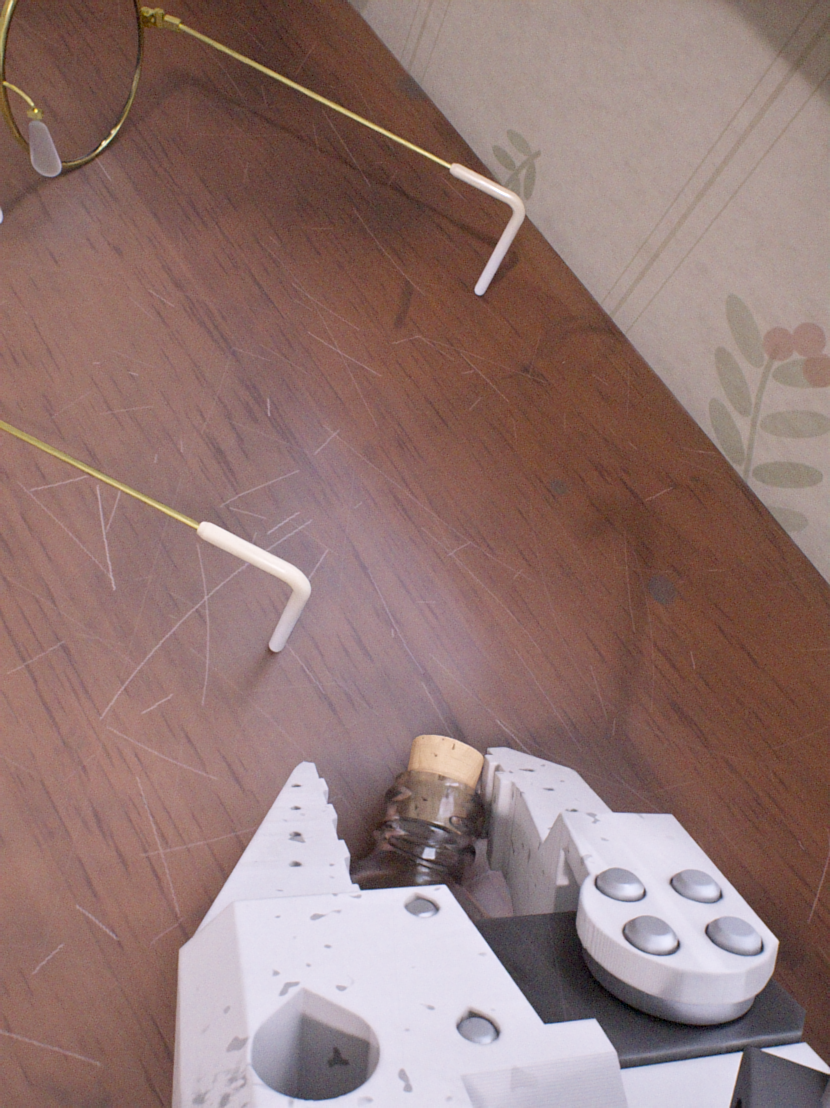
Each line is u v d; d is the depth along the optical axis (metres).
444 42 0.316
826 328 0.246
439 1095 0.075
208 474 0.210
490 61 0.303
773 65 0.228
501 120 0.310
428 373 0.248
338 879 0.119
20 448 0.198
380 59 0.311
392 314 0.254
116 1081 0.149
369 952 0.093
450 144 0.301
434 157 0.239
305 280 0.250
